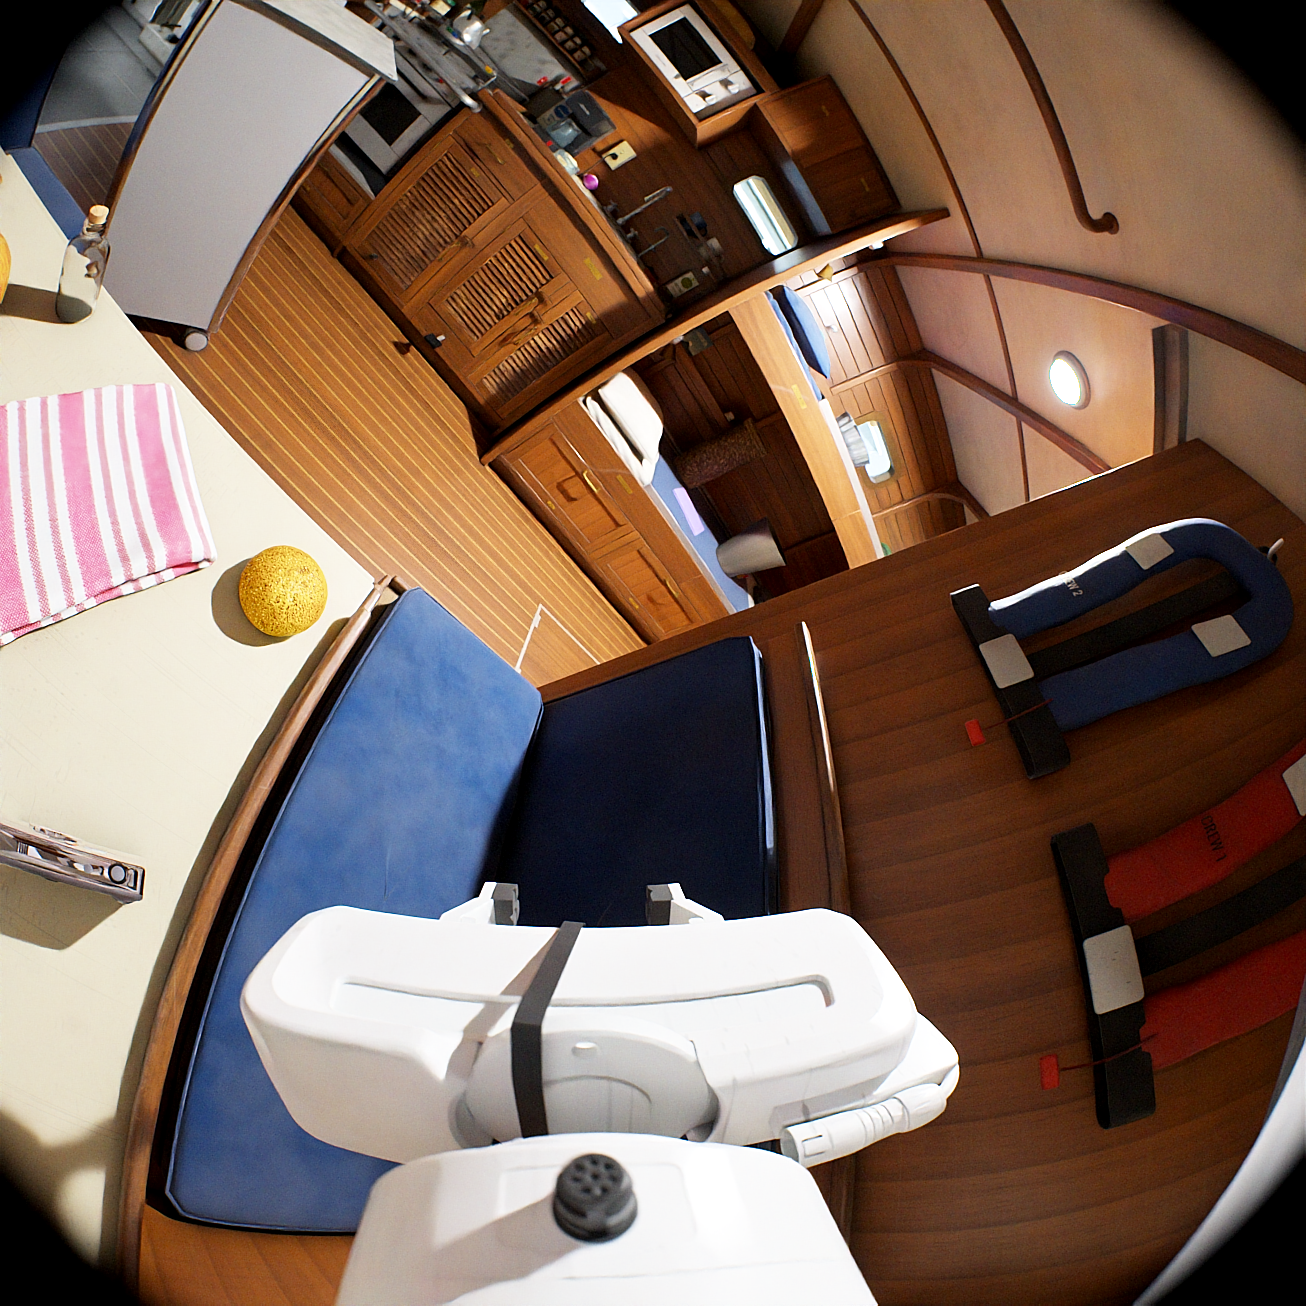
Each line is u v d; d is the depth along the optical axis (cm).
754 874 47.7
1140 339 47.5
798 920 14.3
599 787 71.1
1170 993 16.4
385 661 63.2
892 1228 17.9
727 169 130.4
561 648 181.5
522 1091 7.3
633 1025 8.3
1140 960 21.4
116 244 33.0
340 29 24.8
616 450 166.6
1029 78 22.2
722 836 53.6
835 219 118.5
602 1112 7.6
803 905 46.2
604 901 57.0
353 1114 6.2
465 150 94.7
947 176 72.1
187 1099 17.9
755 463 236.8
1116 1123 12.1
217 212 44.2
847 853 51.0
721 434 203.6
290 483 97.6
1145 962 20.9
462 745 71.0
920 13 28.3
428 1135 6.5
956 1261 11.7
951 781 48.5
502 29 78.9
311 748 49.2
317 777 48.3
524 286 134.5
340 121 41.0
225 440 26.9
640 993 10.7
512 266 129.3
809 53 71.8
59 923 9.5
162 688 20.0
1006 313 93.0
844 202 112.8
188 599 22.8
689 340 187.4
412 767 61.6
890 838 48.9
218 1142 17.3
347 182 97.1
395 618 67.1
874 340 177.8
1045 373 90.6
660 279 170.9
